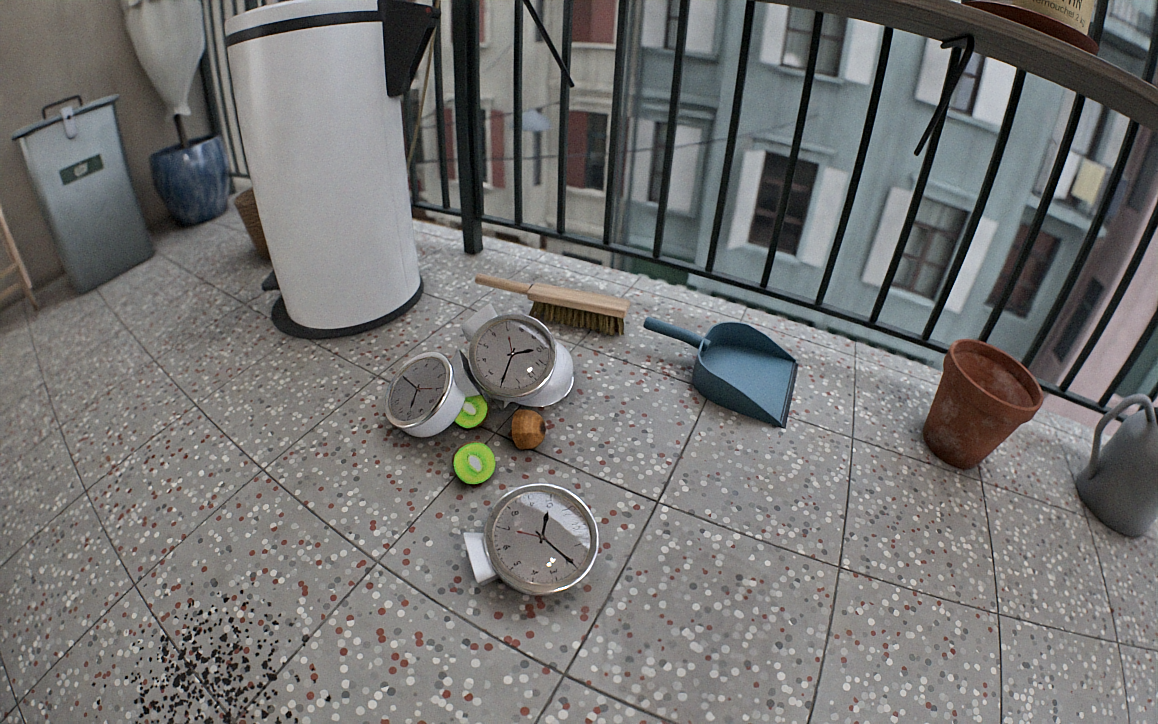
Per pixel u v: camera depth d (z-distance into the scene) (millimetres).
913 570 491
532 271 1072
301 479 564
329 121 619
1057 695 316
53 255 988
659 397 750
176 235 1264
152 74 994
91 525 425
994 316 661
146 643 333
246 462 571
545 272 1071
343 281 777
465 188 1034
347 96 617
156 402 639
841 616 451
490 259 1114
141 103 1119
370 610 435
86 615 327
